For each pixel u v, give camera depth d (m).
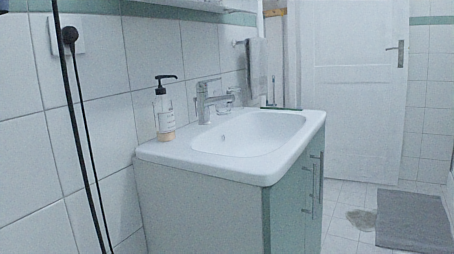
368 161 2.112
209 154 0.654
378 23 1.852
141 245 0.819
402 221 1.610
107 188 0.703
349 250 1.452
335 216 1.777
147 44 0.793
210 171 0.598
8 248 0.488
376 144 2.054
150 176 0.737
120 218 0.745
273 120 1.059
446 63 1.781
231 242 0.622
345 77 2.053
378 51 1.897
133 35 0.746
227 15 1.175
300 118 0.982
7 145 0.487
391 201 1.841
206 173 0.607
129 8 0.726
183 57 0.939
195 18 0.983
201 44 1.025
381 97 1.960
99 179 0.681
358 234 1.571
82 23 0.611
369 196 1.962
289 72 2.313
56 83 0.569
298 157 0.704
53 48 0.547
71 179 0.613
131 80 0.751
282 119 1.037
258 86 1.286
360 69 1.986
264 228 0.559
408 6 1.727
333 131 2.196
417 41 1.862
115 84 0.707
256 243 0.580
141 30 0.770
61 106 0.584
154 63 0.823
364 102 2.029
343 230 1.627
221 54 1.152
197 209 0.661
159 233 0.779
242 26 1.302
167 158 0.670
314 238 0.988
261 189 0.545
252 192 0.554
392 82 1.897
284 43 2.458
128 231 0.771
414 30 1.856
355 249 1.453
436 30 1.771
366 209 1.808
